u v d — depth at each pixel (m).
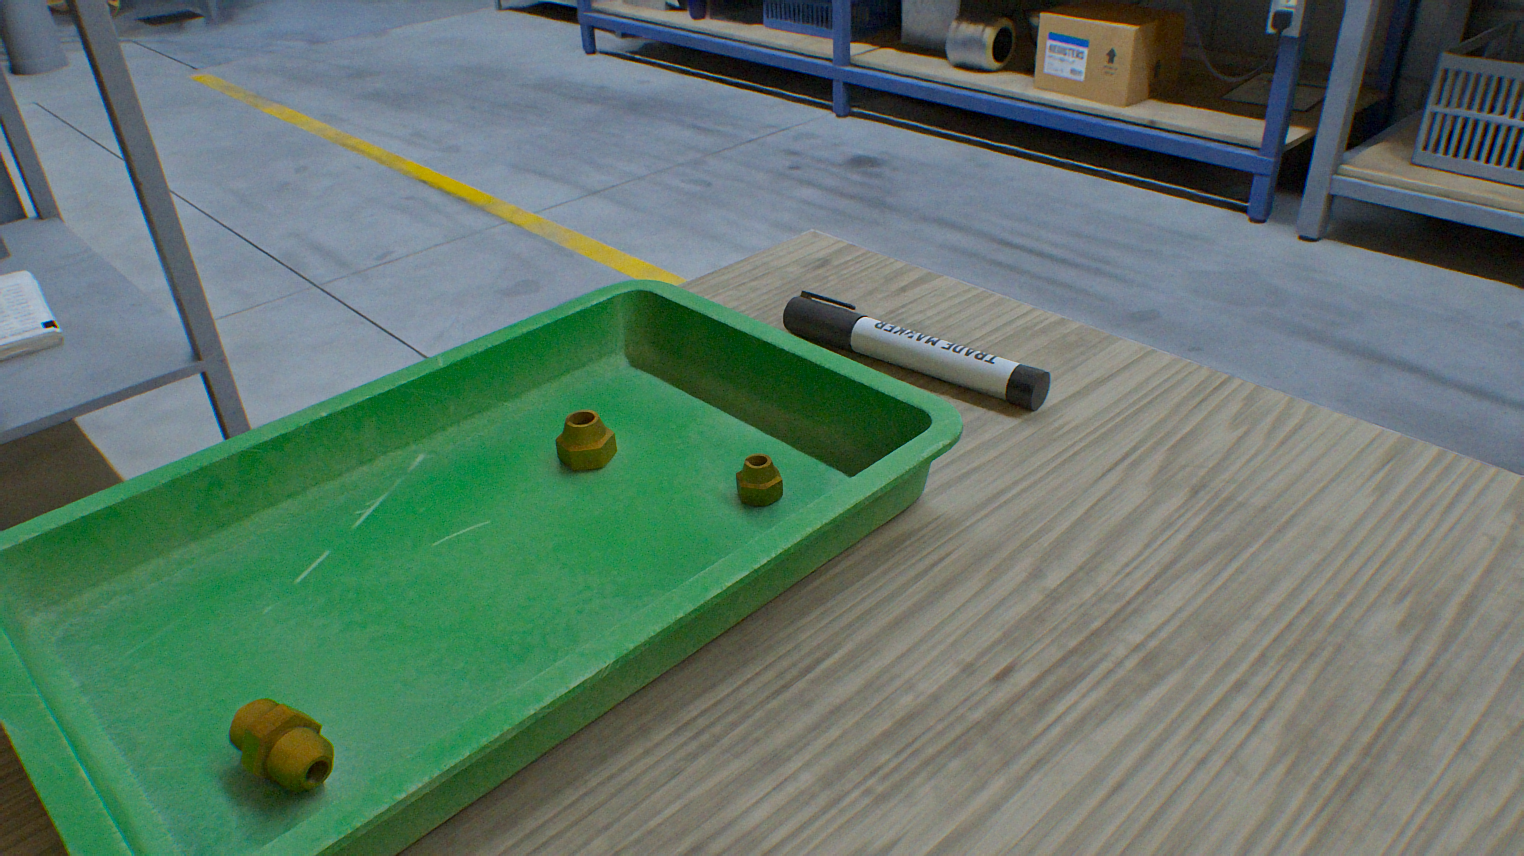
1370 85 2.994
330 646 0.363
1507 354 2.084
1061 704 0.332
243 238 2.900
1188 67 3.190
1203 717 0.326
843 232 2.735
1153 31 2.842
